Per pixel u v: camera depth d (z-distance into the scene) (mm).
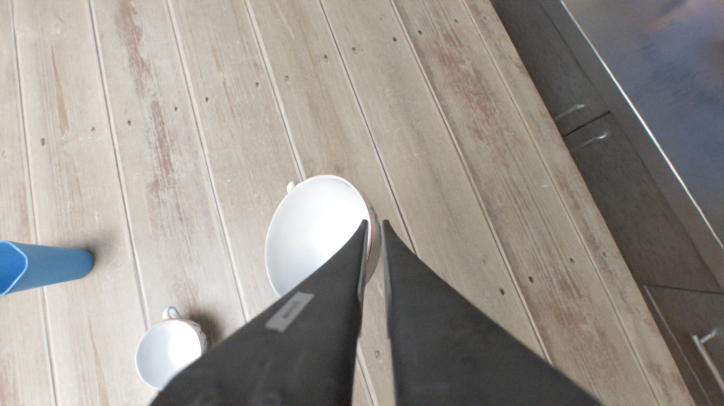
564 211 452
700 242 476
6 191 425
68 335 387
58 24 490
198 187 438
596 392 397
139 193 432
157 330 363
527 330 412
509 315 415
